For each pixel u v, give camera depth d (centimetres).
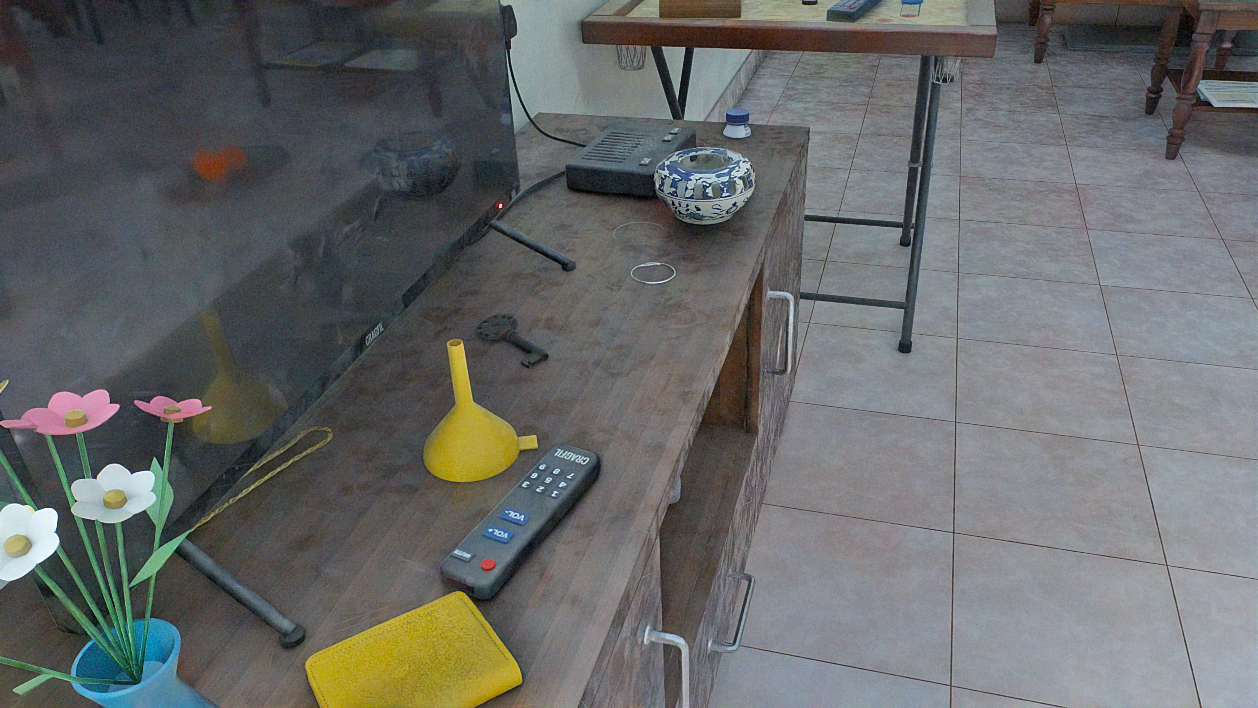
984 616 139.0
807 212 260.1
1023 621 138.0
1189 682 128.1
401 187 91.5
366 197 85.9
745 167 121.1
